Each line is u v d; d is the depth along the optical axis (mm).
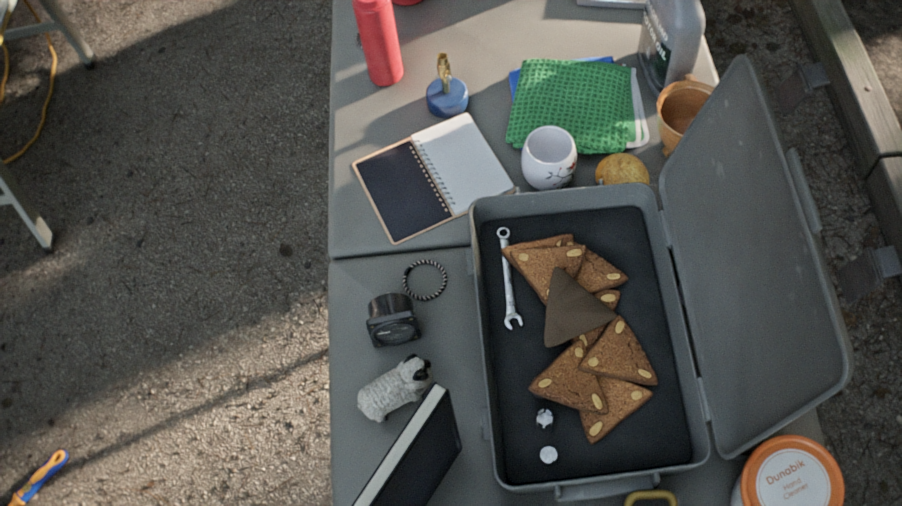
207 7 2366
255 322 1839
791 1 2308
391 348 995
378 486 705
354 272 1048
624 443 899
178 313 1856
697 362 976
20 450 1686
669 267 968
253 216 1984
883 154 1907
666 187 1012
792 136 2072
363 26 1092
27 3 2125
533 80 1164
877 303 1827
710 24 2271
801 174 730
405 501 800
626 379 923
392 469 712
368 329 953
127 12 2376
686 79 1083
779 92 779
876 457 1645
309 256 1920
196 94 2190
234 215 1987
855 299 662
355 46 1245
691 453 891
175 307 1864
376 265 1052
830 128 2080
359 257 1073
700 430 880
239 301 1869
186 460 1679
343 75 1216
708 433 864
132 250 1944
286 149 2084
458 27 1259
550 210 1052
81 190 2041
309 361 1791
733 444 836
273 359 1795
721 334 875
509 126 1139
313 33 2290
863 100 1986
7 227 1990
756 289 810
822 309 701
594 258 1002
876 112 1966
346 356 991
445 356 988
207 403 1744
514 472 886
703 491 898
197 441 1701
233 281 1895
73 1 2420
